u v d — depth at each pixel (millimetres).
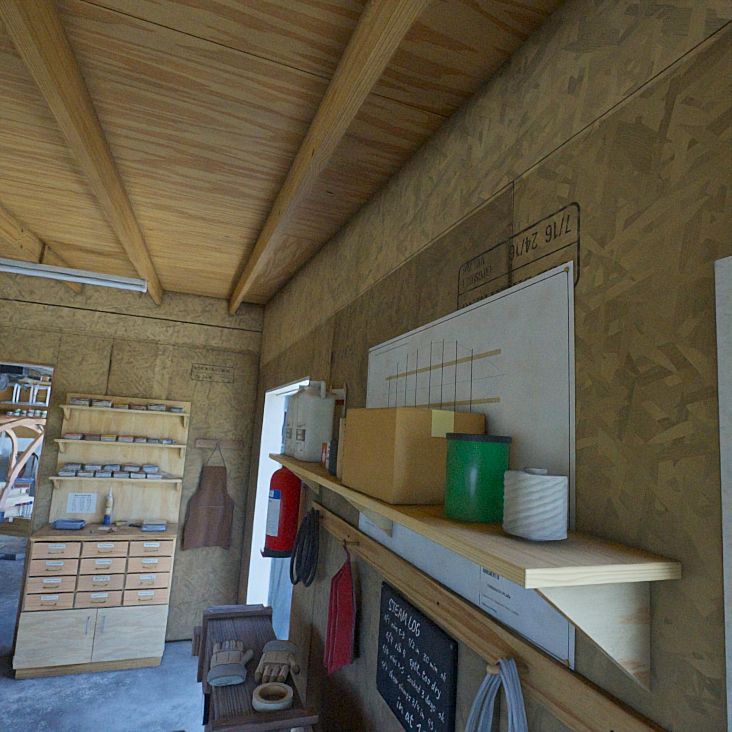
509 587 809
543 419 775
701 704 504
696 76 585
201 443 4091
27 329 3743
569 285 749
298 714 1227
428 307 1217
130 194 1959
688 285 567
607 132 712
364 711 1326
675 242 589
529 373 819
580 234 742
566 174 787
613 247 679
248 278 2709
